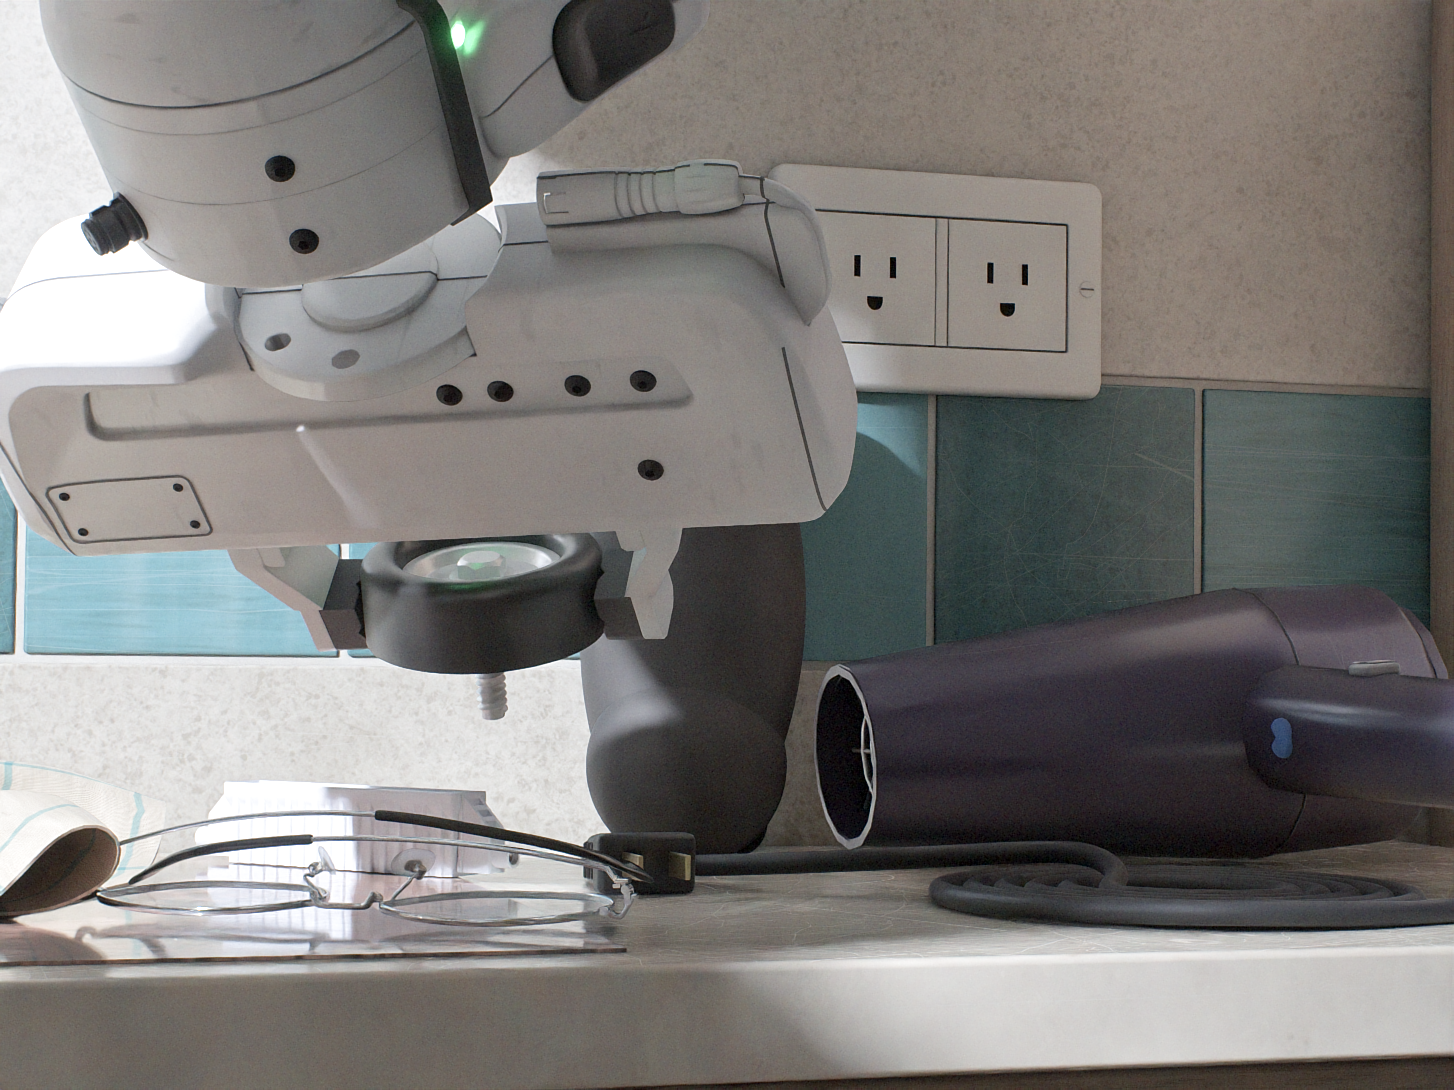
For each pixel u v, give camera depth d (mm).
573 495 623
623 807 794
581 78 572
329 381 589
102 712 845
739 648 802
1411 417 981
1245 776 825
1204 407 957
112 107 532
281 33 515
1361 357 975
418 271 605
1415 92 985
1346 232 975
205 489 638
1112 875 701
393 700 871
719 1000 563
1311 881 720
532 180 889
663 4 578
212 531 647
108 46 522
